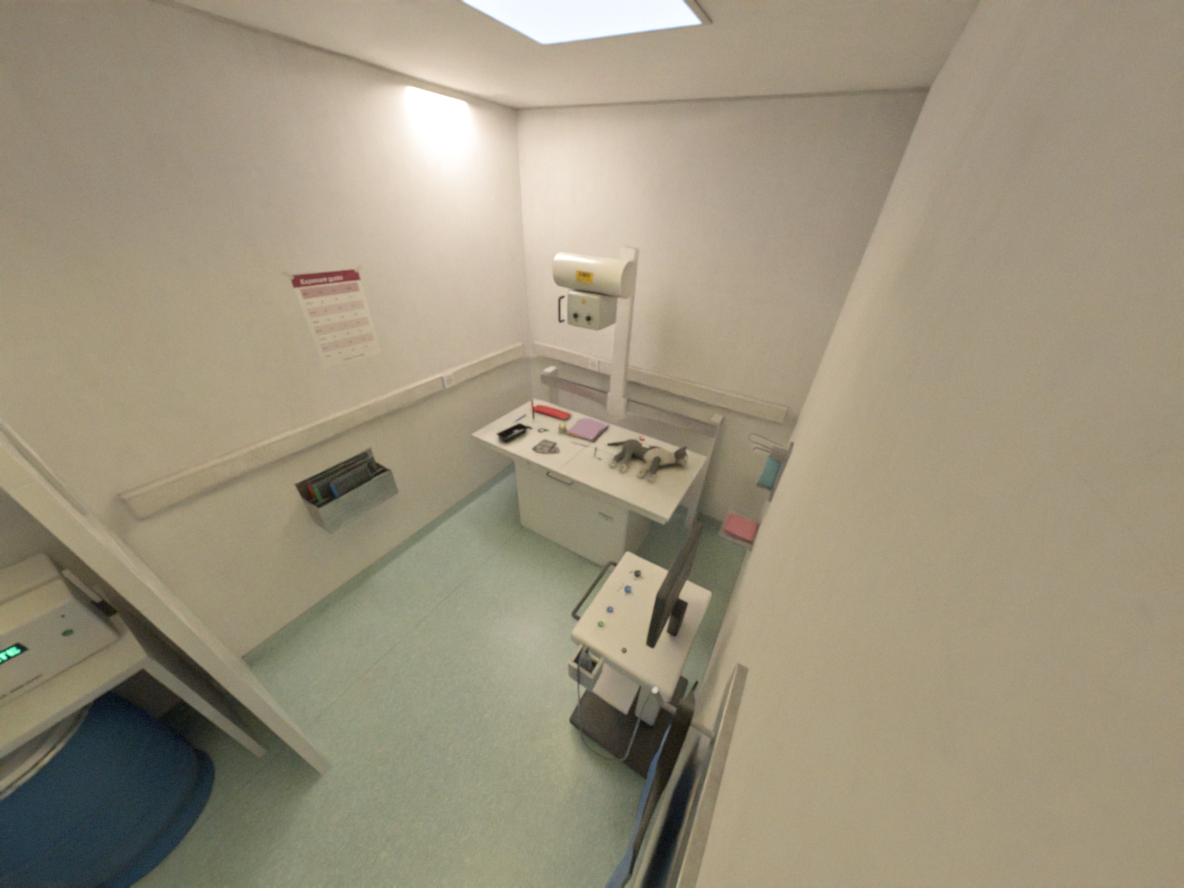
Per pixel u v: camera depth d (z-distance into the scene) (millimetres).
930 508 190
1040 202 195
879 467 300
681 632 1374
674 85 1618
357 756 1696
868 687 185
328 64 1479
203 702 1398
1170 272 104
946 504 176
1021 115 275
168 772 1395
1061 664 93
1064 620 97
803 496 695
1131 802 70
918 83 1401
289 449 1758
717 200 1962
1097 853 72
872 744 163
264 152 1405
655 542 2853
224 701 1746
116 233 1180
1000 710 106
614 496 2077
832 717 214
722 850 342
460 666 2038
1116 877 68
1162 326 100
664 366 2561
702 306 2250
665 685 1221
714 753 489
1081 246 147
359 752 1708
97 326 1206
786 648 386
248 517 1745
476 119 2075
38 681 1104
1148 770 69
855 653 215
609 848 1499
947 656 136
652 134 1973
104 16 1047
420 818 1541
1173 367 93
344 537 2203
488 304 2574
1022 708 99
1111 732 77
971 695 118
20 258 1056
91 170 1107
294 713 1818
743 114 1753
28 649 1067
